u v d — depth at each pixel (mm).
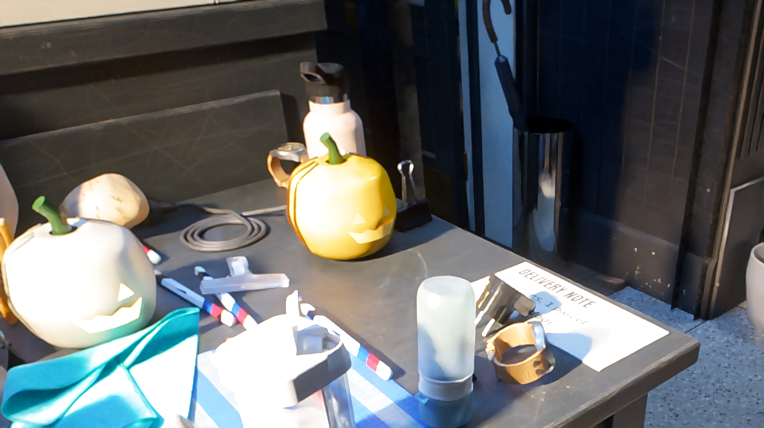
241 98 1004
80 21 845
